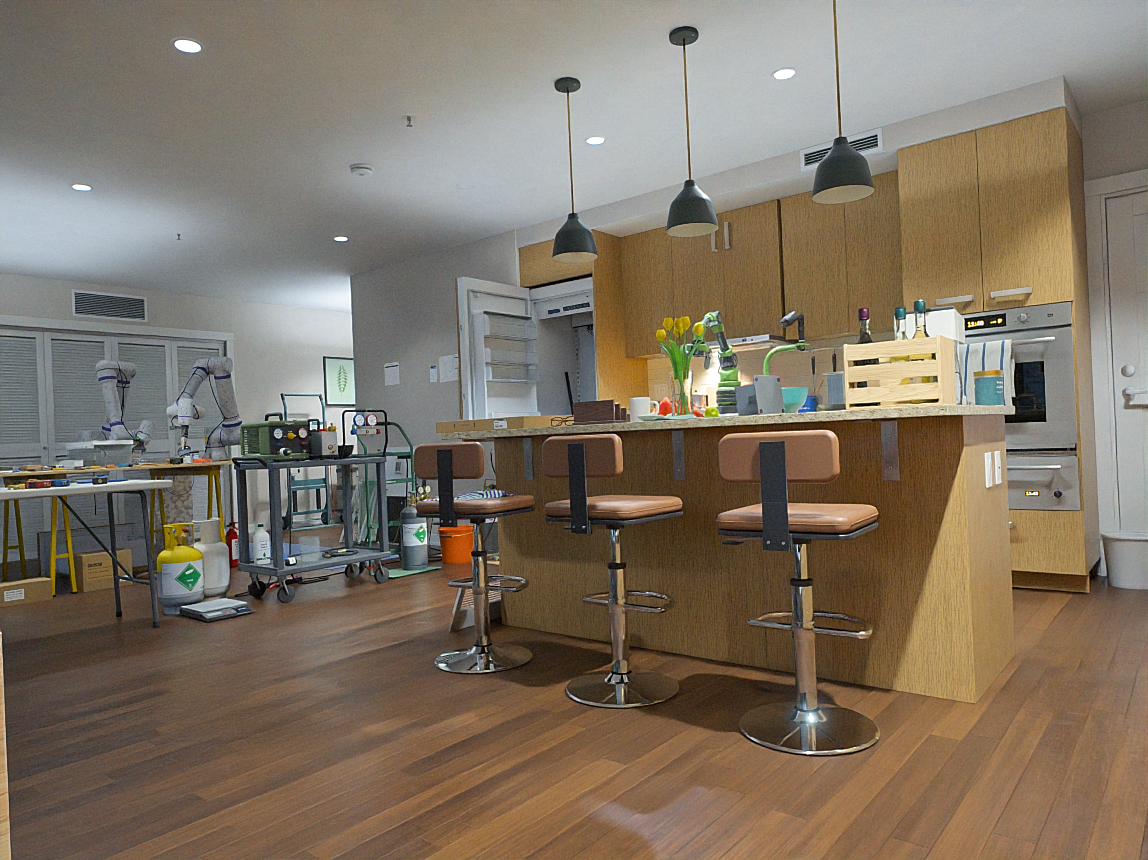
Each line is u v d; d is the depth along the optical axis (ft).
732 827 5.559
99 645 11.778
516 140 13.830
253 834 5.755
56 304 22.869
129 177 14.836
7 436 21.967
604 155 14.752
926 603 8.058
